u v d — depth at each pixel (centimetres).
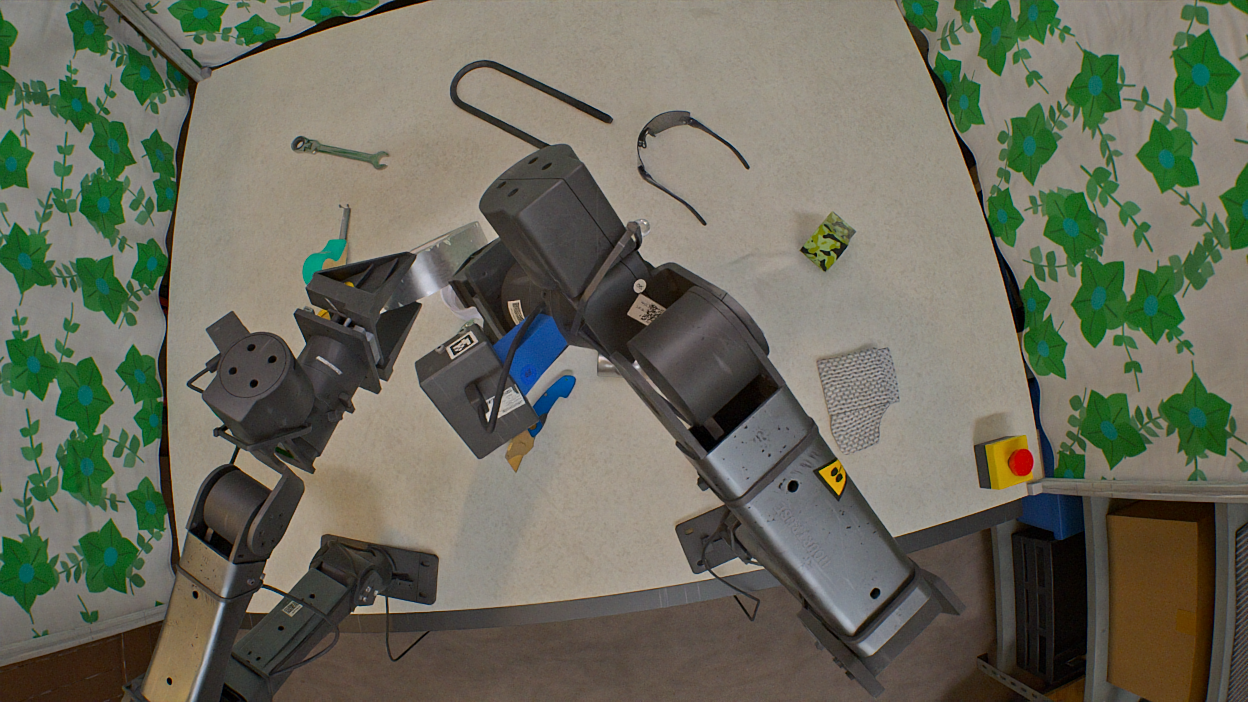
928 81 85.7
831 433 75.0
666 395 29.6
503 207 27.2
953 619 131.1
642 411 76.7
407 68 89.5
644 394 26.3
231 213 85.7
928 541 71.5
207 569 34.7
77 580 52.9
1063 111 58.1
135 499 69.8
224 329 43.0
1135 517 77.5
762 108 85.2
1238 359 36.3
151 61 79.7
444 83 88.4
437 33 90.8
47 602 46.1
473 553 73.7
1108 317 56.4
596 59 88.0
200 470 77.1
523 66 88.3
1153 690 64.1
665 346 25.6
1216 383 39.3
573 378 76.7
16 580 41.9
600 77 87.3
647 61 87.6
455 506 75.1
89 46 61.9
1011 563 120.5
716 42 88.0
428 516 74.9
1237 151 32.6
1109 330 56.3
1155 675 64.6
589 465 75.6
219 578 34.5
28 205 52.3
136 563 65.9
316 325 44.2
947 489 72.6
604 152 84.5
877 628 27.1
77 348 62.4
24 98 49.0
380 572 68.2
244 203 85.9
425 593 72.7
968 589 132.6
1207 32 31.0
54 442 54.9
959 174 82.0
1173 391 46.2
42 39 51.3
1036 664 105.3
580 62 88.0
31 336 53.3
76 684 87.1
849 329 77.8
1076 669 98.2
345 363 45.2
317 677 134.4
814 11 89.1
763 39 87.9
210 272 83.7
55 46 54.4
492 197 29.2
